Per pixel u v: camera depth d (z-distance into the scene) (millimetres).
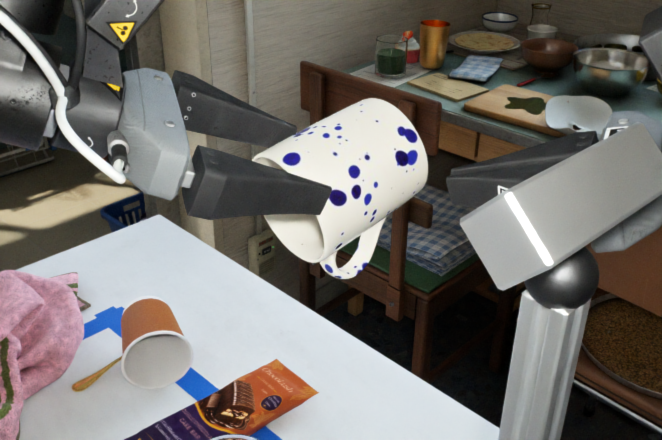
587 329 1414
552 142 451
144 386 825
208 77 1643
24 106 377
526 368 297
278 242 2017
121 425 783
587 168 254
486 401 1908
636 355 1347
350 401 819
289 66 1816
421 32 1873
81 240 2592
